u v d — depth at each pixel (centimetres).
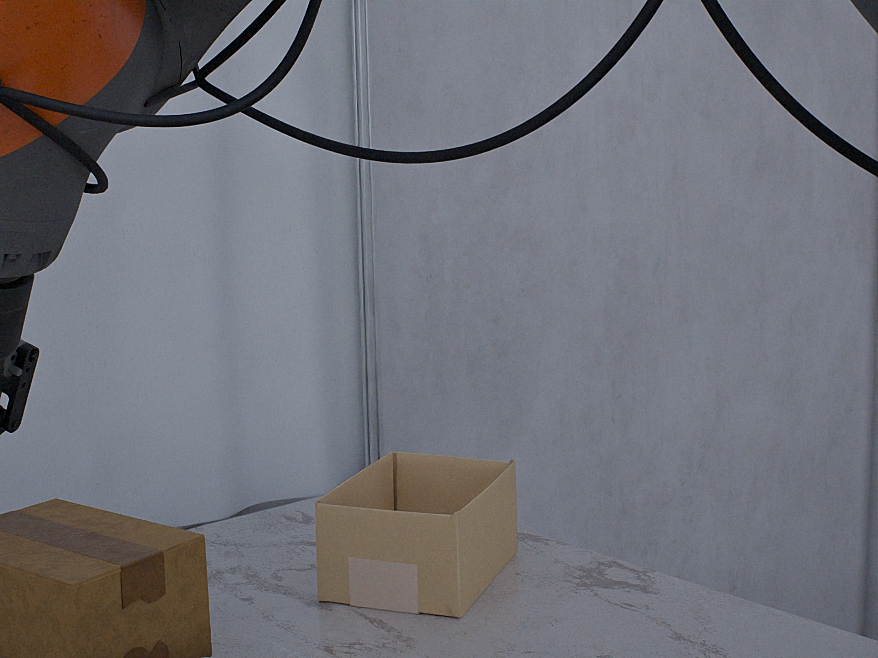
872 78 265.6
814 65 249.5
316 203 152.2
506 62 190.7
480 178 189.5
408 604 114.0
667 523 231.0
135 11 56.4
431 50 180.3
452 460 133.1
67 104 51.3
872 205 270.7
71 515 109.3
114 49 55.3
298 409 153.3
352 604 116.2
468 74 185.6
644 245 218.0
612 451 217.8
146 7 57.9
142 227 136.6
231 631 110.5
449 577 112.0
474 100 187.0
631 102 211.7
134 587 96.2
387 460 133.8
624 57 209.4
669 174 220.8
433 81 181.1
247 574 126.1
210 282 142.0
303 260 151.2
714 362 235.9
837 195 260.3
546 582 121.7
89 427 134.4
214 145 141.2
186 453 142.7
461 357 190.6
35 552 98.7
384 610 115.1
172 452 141.7
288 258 150.2
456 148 52.4
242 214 146.7
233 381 147.0
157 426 140.3
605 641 106.3
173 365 140.4
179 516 143.2
